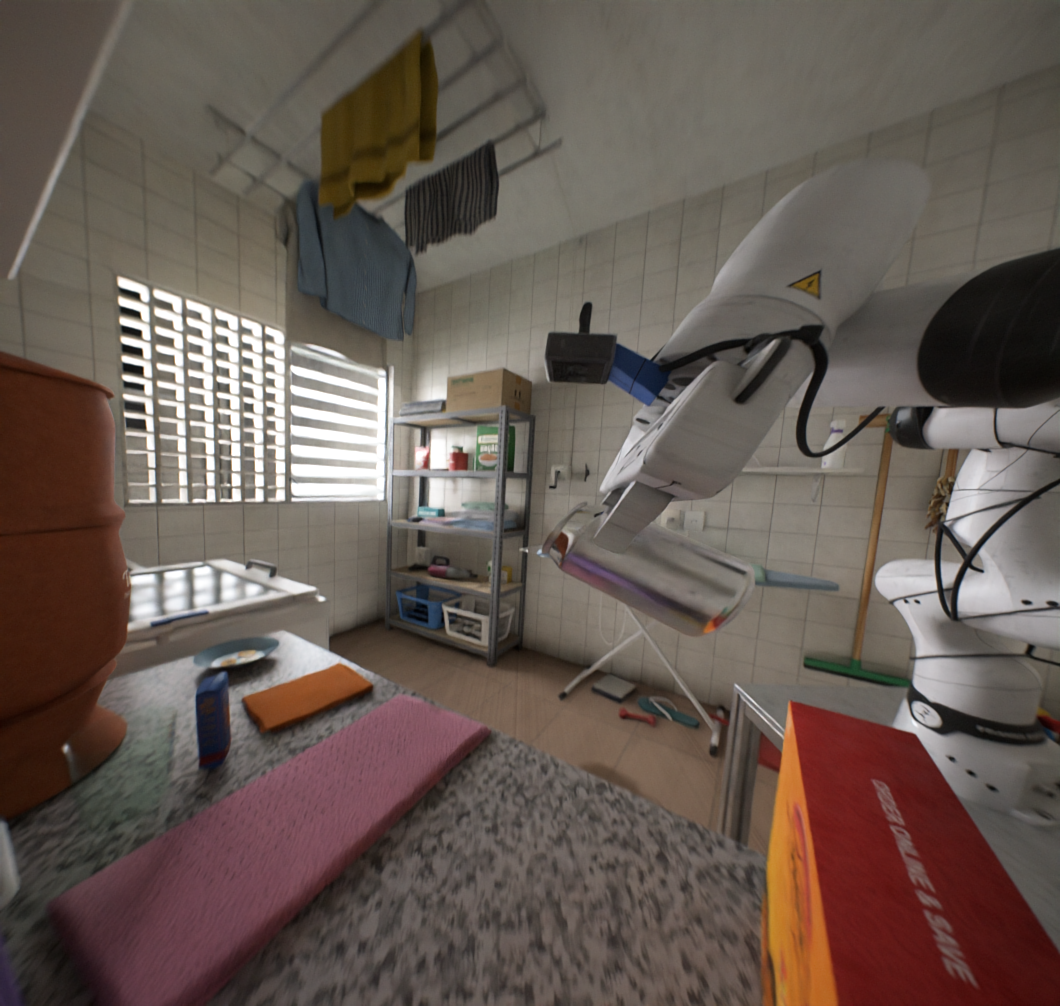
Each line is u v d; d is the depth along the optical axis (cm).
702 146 137.4
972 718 47.9
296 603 82.7
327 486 227.6
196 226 157.6
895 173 18.9
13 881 25.5
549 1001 21.4
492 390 186.3
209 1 100.0
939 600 50.7
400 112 98.6
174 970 21.6
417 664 195.2
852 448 136.8
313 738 42.5
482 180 123.6
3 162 16.0
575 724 150.0
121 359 145.3
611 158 143.6
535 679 183.9
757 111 124.2
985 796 46.8
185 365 161.2
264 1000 21.1
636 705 164.5
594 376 24.7
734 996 21.9
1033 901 35.7
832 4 96.5
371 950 23.5
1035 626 42.4
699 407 14.1
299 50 110.8
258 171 155.0
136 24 105.6
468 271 223.0
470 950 23.6
